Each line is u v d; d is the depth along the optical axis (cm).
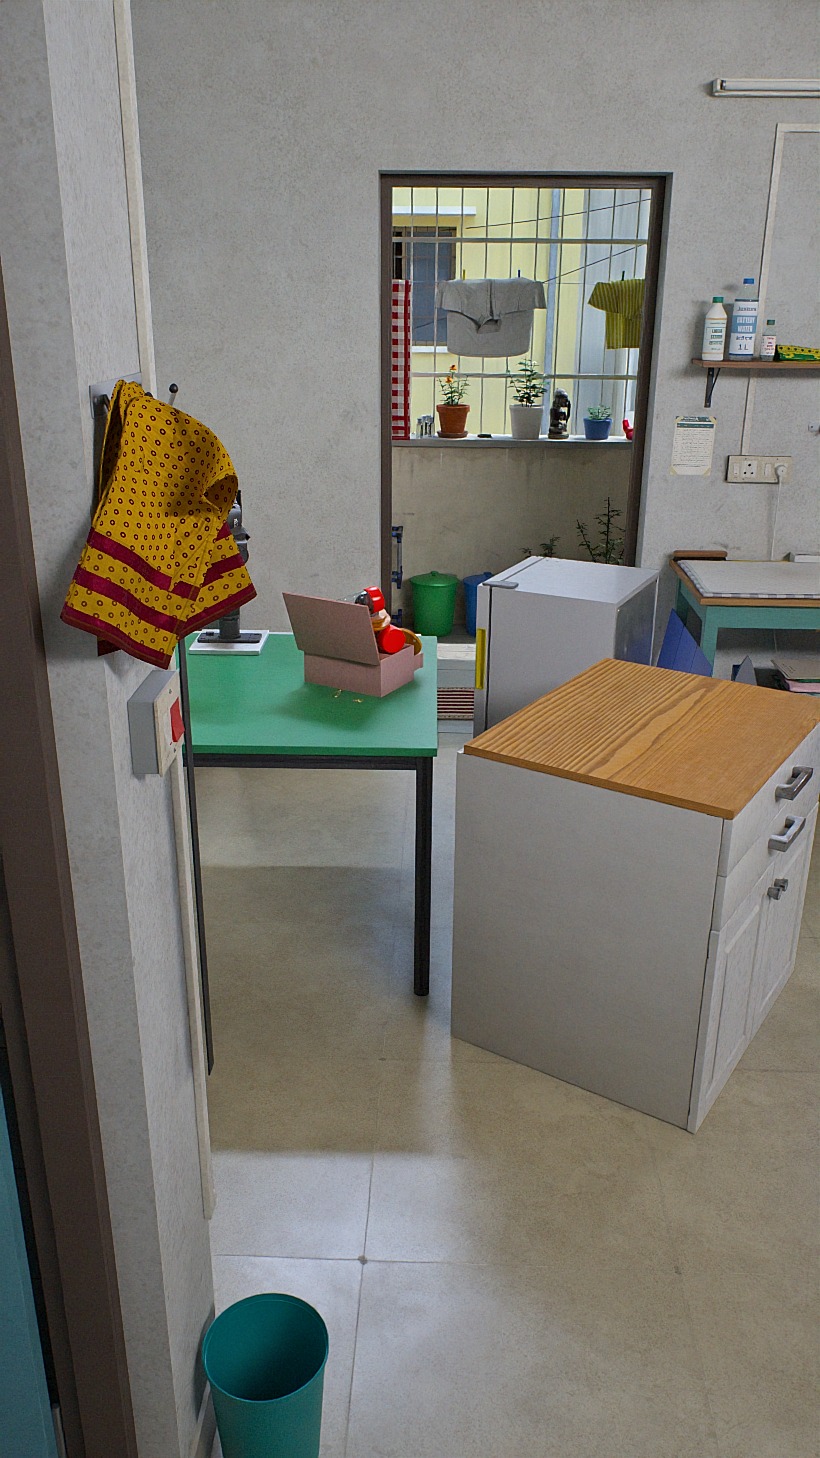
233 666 323.6
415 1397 187.6
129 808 127.7
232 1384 178.9
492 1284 209.1
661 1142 244.4
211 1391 167.8
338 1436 181.1
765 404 405.2
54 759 120.2
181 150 382.2
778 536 422.1
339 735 274.7
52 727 119.4
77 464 109.9
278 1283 208.9
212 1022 282.8
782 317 394.4
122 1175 141.9
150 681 132.0
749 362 382.3
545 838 245.0
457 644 583.1
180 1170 156.7
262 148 381.1
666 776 233.9
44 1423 150.1
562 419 579.0
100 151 112.2
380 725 281.2
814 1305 205.3
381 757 269.8
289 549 430.7
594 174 390.8
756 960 263.2
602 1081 256.5
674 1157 240.2
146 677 133.4
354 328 401.0
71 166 103.9
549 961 254.5
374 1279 210.0
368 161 381.4
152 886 138.5
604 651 341.4
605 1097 257.9
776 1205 227.8
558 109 373.7
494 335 546.2
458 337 546.3
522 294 533.2
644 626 369.8
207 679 312.8
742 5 361.1
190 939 154.9
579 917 246.3
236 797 407.2
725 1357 195.1
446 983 299.6
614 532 597.0
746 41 364.6
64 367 106.6
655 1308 204.5
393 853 368.1
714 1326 201.0
